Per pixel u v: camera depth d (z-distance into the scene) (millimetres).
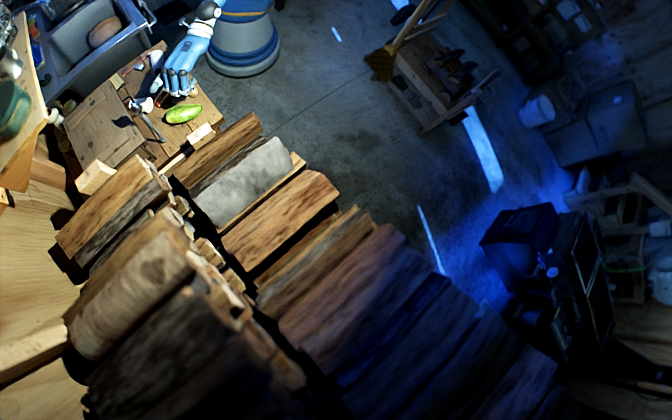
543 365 363
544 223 1604
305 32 1987
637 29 1149
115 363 346
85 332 349
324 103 1936
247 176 730
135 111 616
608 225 2095
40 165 592
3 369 162
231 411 321
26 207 508
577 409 317
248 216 783
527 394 342
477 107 2315
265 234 702
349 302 548
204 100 936
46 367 303
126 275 396
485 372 424
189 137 813
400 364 459
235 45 1529
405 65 1679
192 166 815
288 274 587
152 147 871
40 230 537
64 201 761
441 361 463
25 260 414
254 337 462
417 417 399
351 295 563
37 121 314
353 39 2082
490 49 2549
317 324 541
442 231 2031
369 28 2143
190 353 344
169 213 653
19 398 188
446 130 2170
